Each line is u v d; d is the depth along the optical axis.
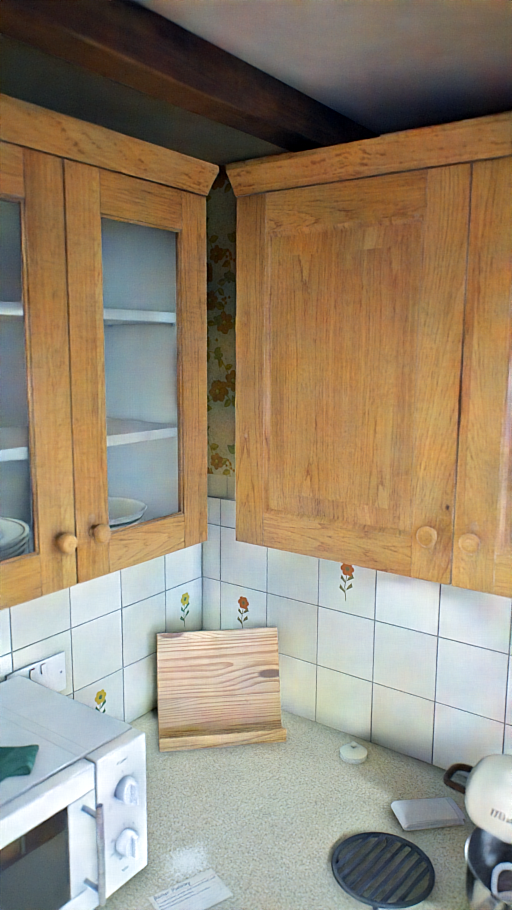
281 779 1.521
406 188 1.142
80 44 0.871
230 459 1.825
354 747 1.599
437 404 1.154
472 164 1.084
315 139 1.289
